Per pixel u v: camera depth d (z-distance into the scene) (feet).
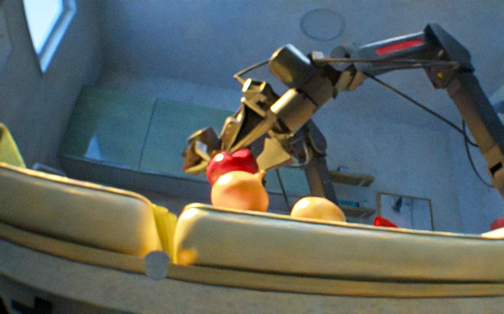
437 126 12.669
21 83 5.019
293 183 9.058
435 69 2.680
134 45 9.138
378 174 11.292
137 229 1.226
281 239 1.378
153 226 1.378
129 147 8.002
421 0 8.195
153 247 1.436
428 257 1.551
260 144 3.012
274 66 2.165
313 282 1.360
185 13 8.360
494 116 2.447
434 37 2.616
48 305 1.689
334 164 10.932
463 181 11.854
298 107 2.079
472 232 10.961
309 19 8.668
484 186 10.845
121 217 1.202
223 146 2.552
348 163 11.109
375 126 12.086
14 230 1.023
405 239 1.561
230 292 1.287
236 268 1.322
